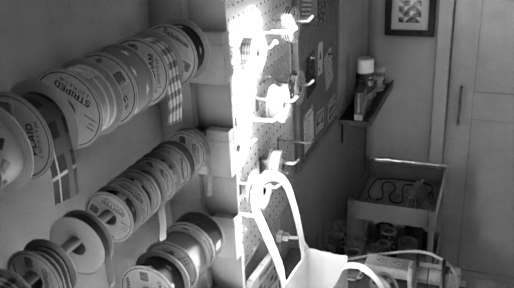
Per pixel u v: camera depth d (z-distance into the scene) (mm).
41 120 585
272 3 1424
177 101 835
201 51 891
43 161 604
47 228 782
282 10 1494
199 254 954
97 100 659
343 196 2454
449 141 2663
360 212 2318
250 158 1391
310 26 1751
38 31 731
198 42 885
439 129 2635
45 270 644
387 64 2625
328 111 2044
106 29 857
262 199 1313
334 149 2226
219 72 949
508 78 2480
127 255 969
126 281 898
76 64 702
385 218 2289
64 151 627
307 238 1995
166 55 808
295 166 1786
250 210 1425
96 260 718
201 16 946
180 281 904
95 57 726
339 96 2216
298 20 1415
